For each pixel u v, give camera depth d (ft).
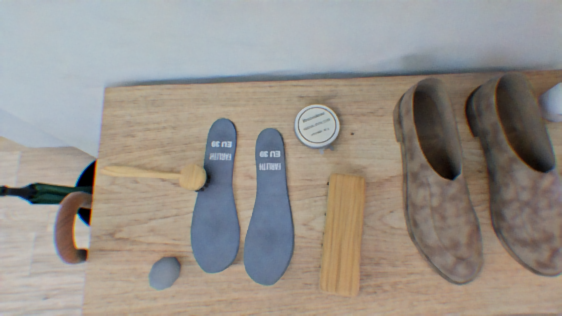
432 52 1.930
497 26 1.736
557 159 1.908
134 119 1.967
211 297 1.728
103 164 1.901
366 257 1.776
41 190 2.447
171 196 1.856
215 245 1.762
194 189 1.757
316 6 1.535
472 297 1.729
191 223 1.820
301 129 1.882
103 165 1.899
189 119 1.968
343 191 1.717
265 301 1.723
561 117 1.893
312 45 1.813
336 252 1.643
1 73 1.958
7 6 1.470
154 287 1.696
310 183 1.874
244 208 1.840
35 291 4.214
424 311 1.712
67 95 2.230
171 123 1.961
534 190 1.661
